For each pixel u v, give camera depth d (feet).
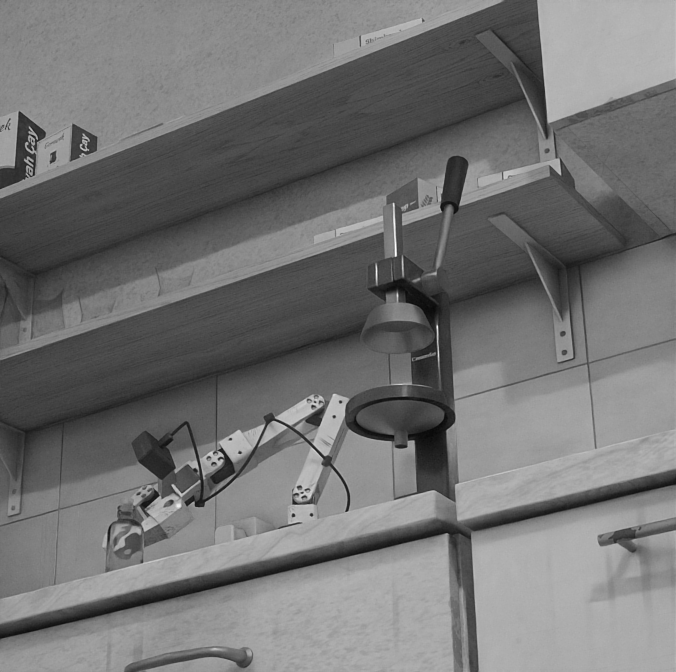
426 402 6.241
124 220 9.459
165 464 6.746
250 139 8.791
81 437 9.305
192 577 5.953
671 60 6.779
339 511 8.214
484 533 5.468
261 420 8.676
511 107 8.551
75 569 8.979
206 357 8.785
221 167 9.014
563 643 5.182
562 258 7.967
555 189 7.444
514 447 7.823
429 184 7.931
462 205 7.547
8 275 9.831
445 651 5.407
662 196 7.497
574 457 5.317
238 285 8.135
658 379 7.557
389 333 6.616
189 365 8.860
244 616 5.873
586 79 6.968
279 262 7.997
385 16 9.239
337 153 8.918
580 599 5.205
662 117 6.970
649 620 5.061
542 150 8.334
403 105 8.554
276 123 8.670
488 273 8.077
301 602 5.768
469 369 8.113
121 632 6.137
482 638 5.335
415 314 6.443
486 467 7.864
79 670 6.177
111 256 9.694
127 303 9.489
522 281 8.137
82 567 8.958
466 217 7.634
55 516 9.194
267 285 8.140
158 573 6.035
